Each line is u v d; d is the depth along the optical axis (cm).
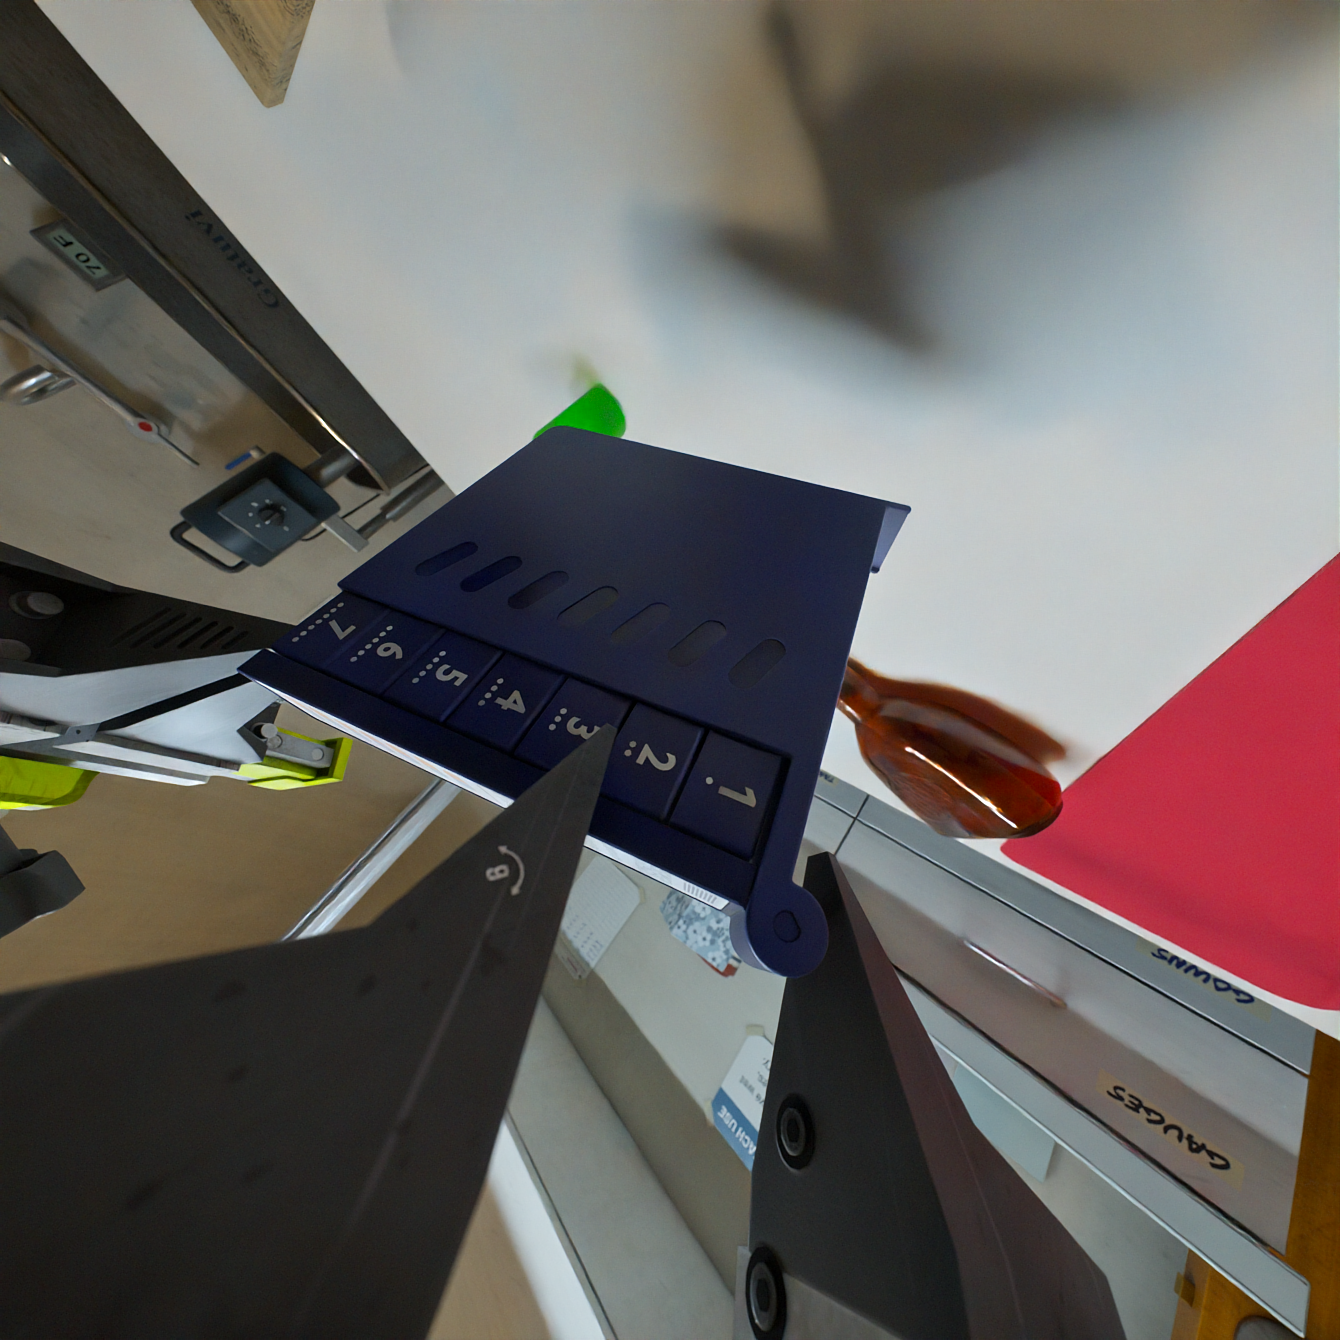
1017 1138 70.2
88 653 9.8
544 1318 56.7
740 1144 82.0
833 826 64.3
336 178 26.5
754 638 10.0
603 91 14.8
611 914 116.5
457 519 12.5
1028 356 13.4
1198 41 8.4
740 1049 90.7
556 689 9.3
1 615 9.5
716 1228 77.0
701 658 9.6
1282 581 13.9
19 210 71.0
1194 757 20.7
